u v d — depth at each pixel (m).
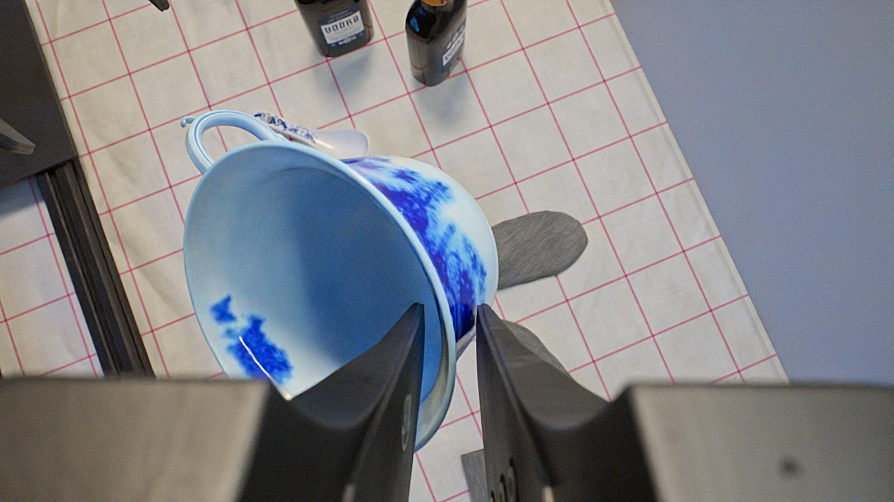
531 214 0.556
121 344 0.513
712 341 0.553
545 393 0.085
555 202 0.566
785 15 0.377
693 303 0.557
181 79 0.574
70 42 0.577
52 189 0.529
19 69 0.535
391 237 0.194
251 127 0.170
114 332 0.514
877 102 0.337
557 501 0.058
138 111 0.570
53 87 0.535
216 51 0.578
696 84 0.504
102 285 0.519
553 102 0.578
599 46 0.586
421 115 0.574
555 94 0.579
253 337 0.172
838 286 0.432
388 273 0.200
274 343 0.176
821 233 0.427
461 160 0.570
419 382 0.137
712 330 0.554
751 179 0.483
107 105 0.570
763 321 0.552
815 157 0.402
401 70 0.579
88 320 0.515
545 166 0.570
